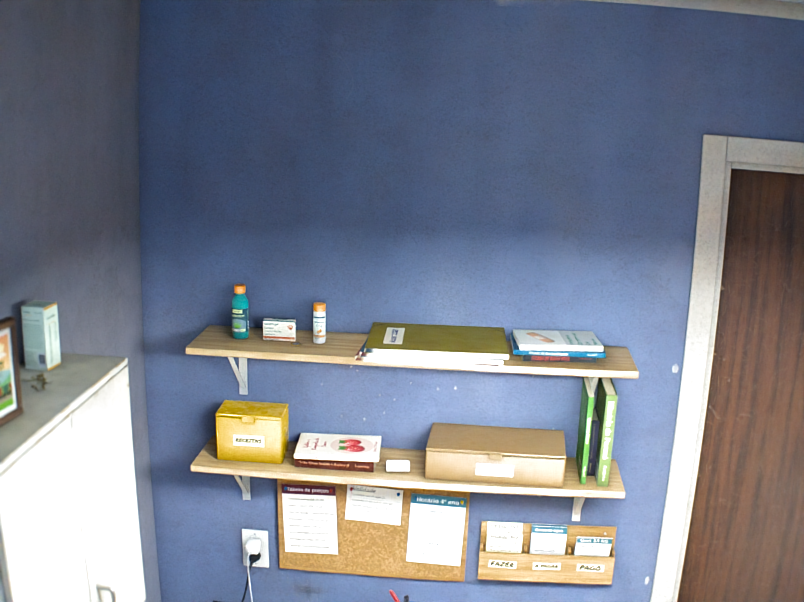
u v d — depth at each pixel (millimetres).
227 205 2440
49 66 1854
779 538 2555
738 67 2245
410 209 2402
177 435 2605
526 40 2279
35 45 1779
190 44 2349
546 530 2548
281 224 2439
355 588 2671
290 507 2603
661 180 2330
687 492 2506
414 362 2234
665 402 2463
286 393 2546
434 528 2580
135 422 2505
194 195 2441
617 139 2316
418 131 2354
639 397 2466
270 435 2399
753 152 2281
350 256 2444
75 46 1971
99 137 2156
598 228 2372
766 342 2427
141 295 2516
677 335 2418
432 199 2392
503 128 2335
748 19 2214
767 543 2561
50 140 1894
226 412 2403
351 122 2363
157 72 2372
